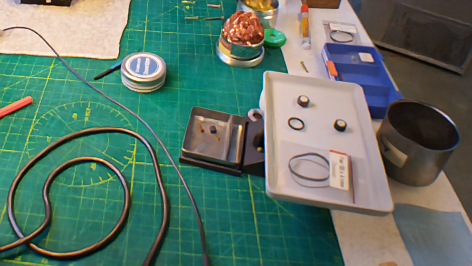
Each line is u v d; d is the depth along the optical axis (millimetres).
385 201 413
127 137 547
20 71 645
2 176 498
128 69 618
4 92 609
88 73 644
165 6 791
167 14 770
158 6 791
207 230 447
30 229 446
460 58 1878
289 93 544
